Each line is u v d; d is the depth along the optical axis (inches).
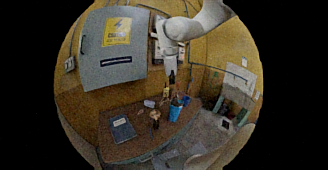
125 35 10.55
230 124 28.19
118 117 15.66
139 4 9.01
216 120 40.91
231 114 37.30
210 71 63.62
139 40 13.05
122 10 6.23
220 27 28.70
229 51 34.31
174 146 28.26
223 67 47.51
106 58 10.12
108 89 16.94
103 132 9.81
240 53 21.40
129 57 13.36
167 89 27.79
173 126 15.19
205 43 52.59
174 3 15.05
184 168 3.40
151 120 17.15
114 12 5.43
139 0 8.17
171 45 7.63
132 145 9.32
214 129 32.75
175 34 4.58
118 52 11.35
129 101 23.26
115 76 12.82
